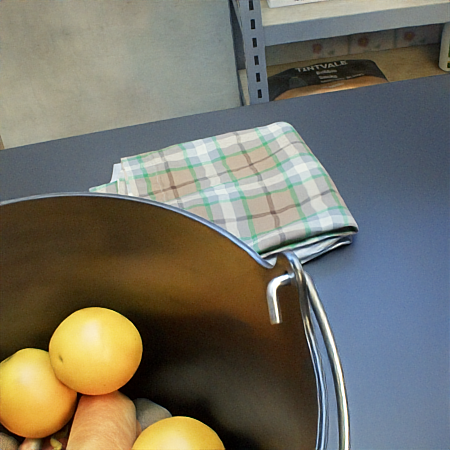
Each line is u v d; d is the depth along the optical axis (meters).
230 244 0.373
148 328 0.471
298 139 0.763
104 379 0.417
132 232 0.423
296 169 0.721
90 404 0.431
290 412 0.351
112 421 0.409
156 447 0.365
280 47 1.609
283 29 1.155
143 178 0.759
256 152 0.777
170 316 0.453
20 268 0.443
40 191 0.805
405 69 1.543
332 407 0.525
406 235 0.667
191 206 0.692
